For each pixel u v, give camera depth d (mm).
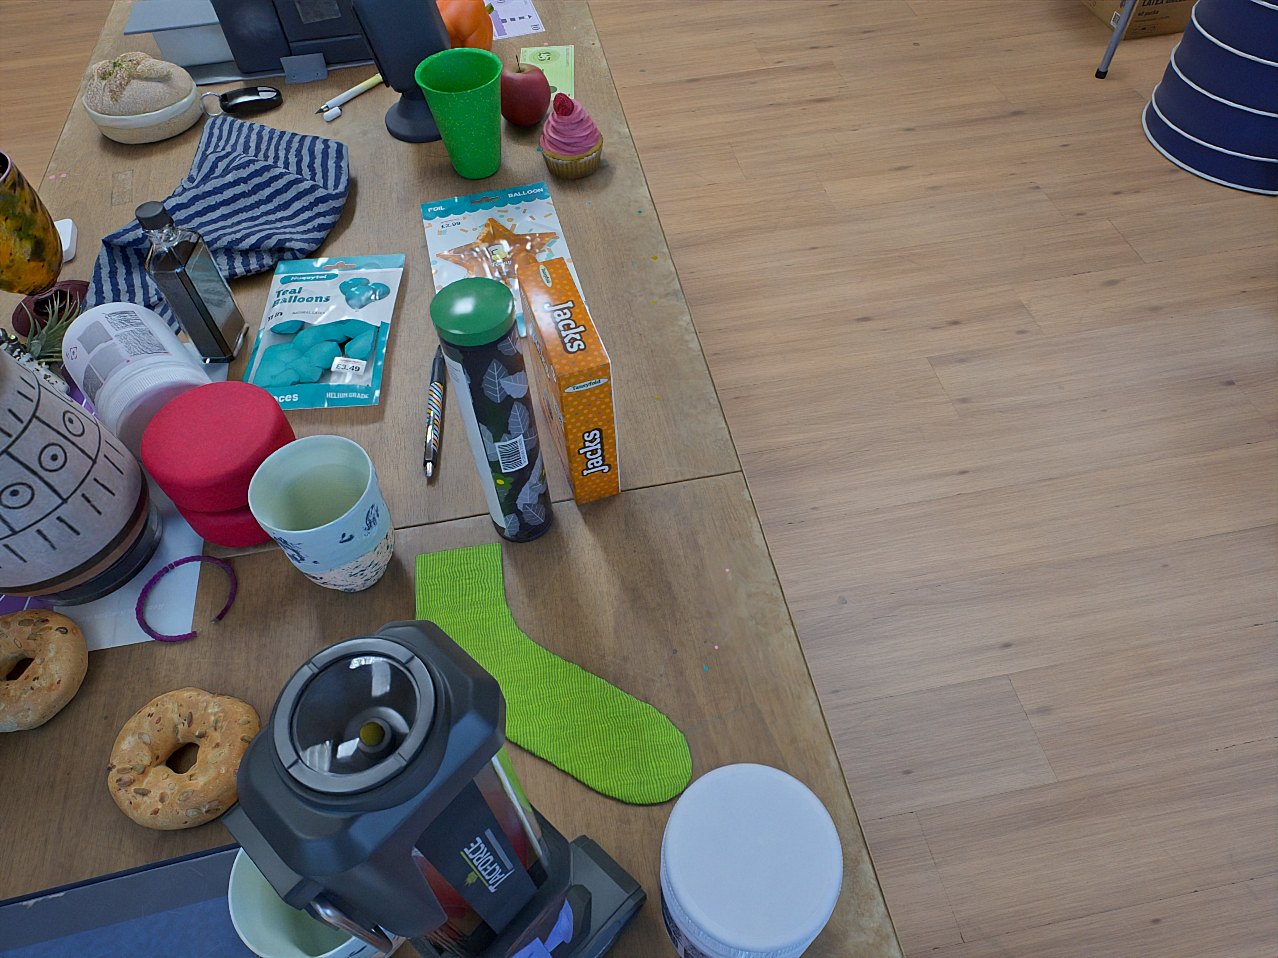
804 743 524
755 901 363
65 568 550
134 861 496
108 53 1082
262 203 828
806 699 541
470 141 847
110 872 493
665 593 590
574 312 559
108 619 592
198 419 587
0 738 544
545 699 543
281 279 788
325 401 691
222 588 604
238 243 796
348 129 957
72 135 969
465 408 507
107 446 563
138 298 783
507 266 800
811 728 529
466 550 612
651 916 469
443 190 881
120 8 1157
